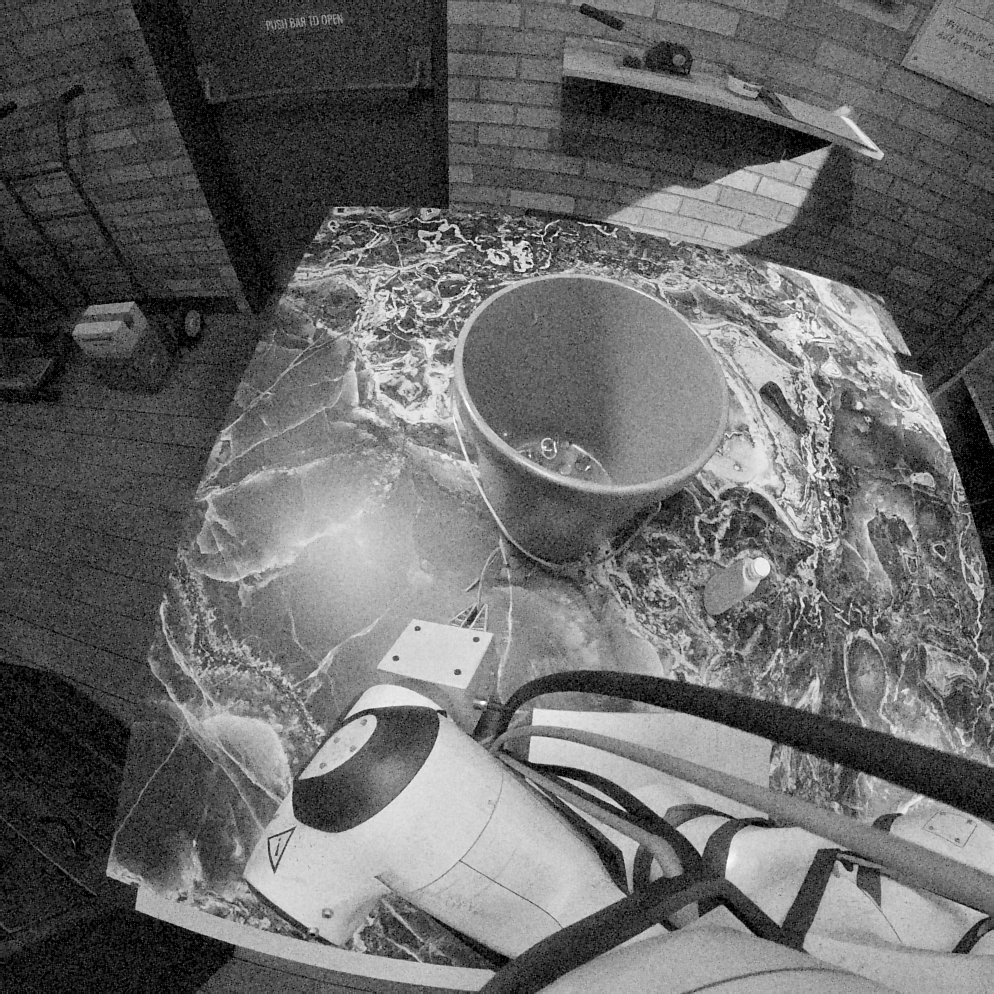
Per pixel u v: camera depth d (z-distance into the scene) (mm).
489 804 205
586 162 1302
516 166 1349
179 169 1362
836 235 1313
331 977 953
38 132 1151
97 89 1052
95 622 1383
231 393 1839
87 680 1288
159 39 954
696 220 1413
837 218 1257
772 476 709
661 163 1257
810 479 710
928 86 815
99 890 459
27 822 500
